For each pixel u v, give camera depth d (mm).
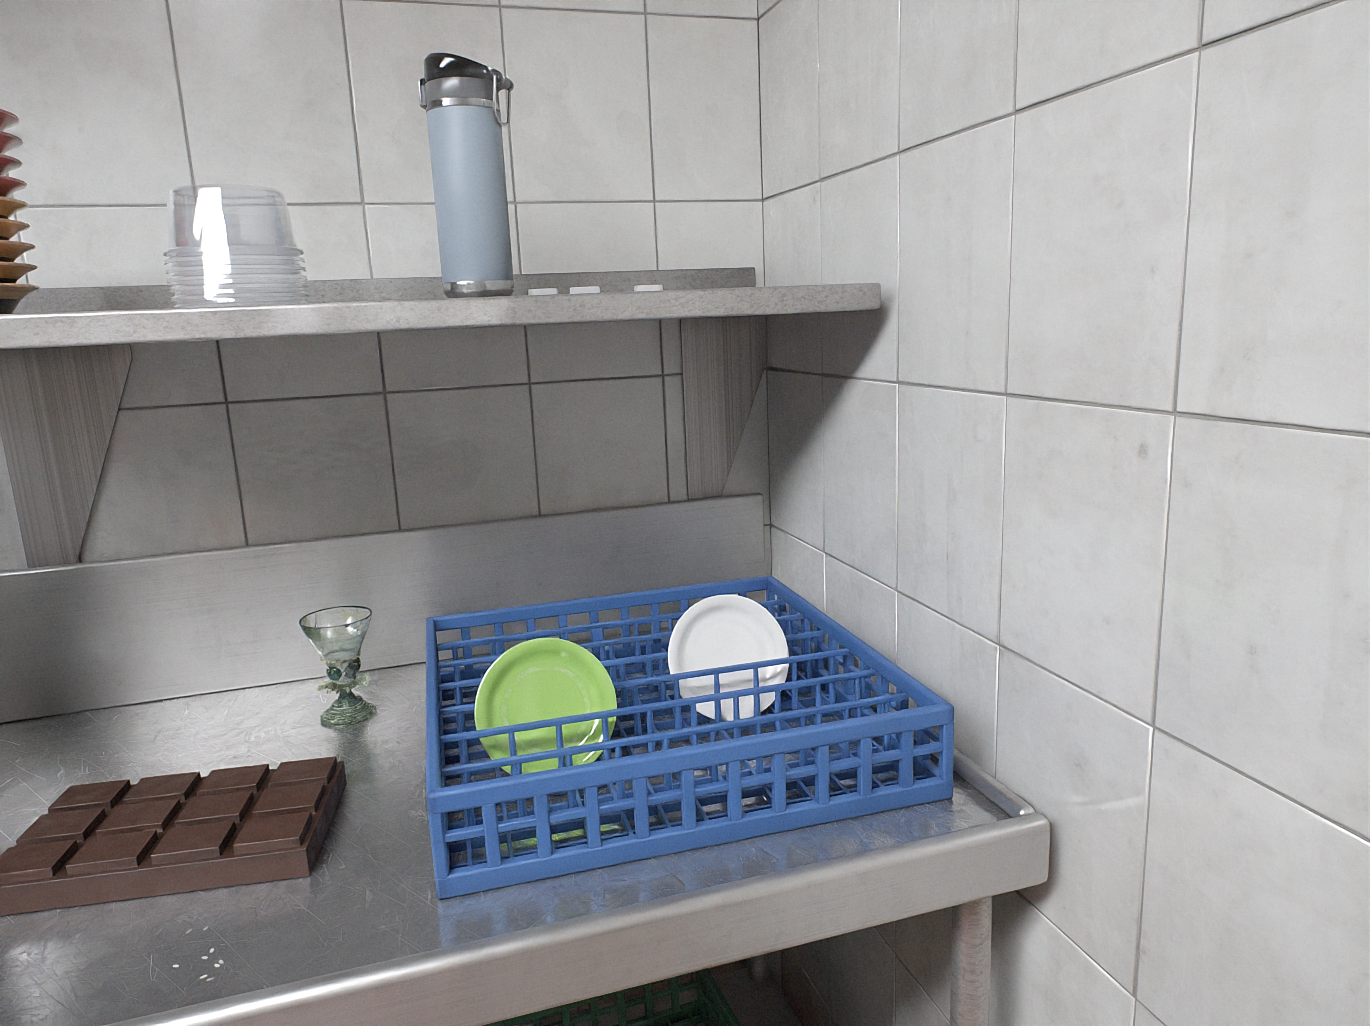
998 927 983
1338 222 554
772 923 770
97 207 1148
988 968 898
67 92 1116
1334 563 579
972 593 966
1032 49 794
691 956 752
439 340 1296
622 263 1351
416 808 943
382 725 1144
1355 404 556
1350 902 592
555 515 1368
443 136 982
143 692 1244
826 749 866
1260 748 645
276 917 778
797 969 1595
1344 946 600
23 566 1197
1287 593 612
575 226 1321
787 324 1353
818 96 1186
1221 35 617
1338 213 554
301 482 1278
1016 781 925
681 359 1404
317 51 1185
